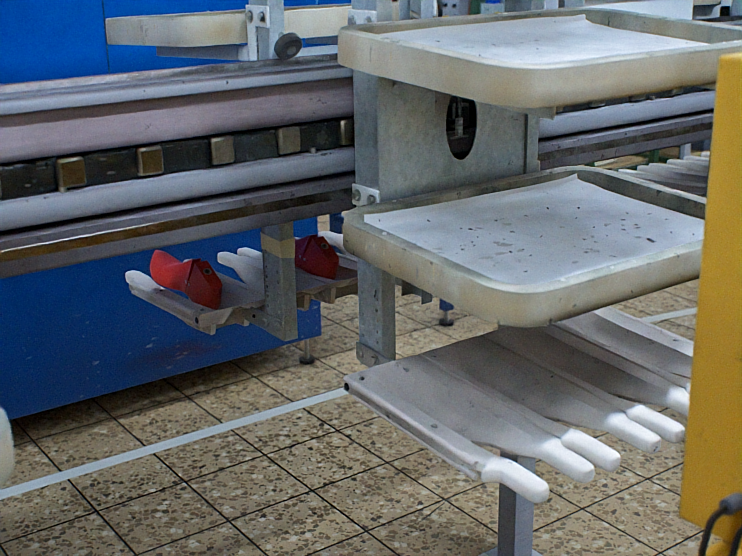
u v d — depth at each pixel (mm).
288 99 1681
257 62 1786
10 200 1449
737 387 1122
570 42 1679
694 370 1166
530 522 2382
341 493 2742
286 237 1929
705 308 1136
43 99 1435
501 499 2374
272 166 1676
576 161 2095
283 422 3148
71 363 3033
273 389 3378
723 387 1138
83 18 2792
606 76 1322
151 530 2587
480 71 1297
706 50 1426
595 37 1735
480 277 1395
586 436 1540
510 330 1911
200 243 3185
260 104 1653
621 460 2886
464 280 1407
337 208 1775
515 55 1543
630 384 1746
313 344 3743
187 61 3000
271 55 1816
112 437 3073
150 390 3387
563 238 1657
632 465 2858
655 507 2649
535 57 1529
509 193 1844
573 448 1537
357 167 1763
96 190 1512
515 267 1529
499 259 1558
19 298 2892
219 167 1632
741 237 1080
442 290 1450
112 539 2551
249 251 2475
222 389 3385
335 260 2263
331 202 1765
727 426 1144
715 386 1146
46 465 2916
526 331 1920
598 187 1921
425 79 1387
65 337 3002
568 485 2761
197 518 2637
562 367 1850
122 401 3310
